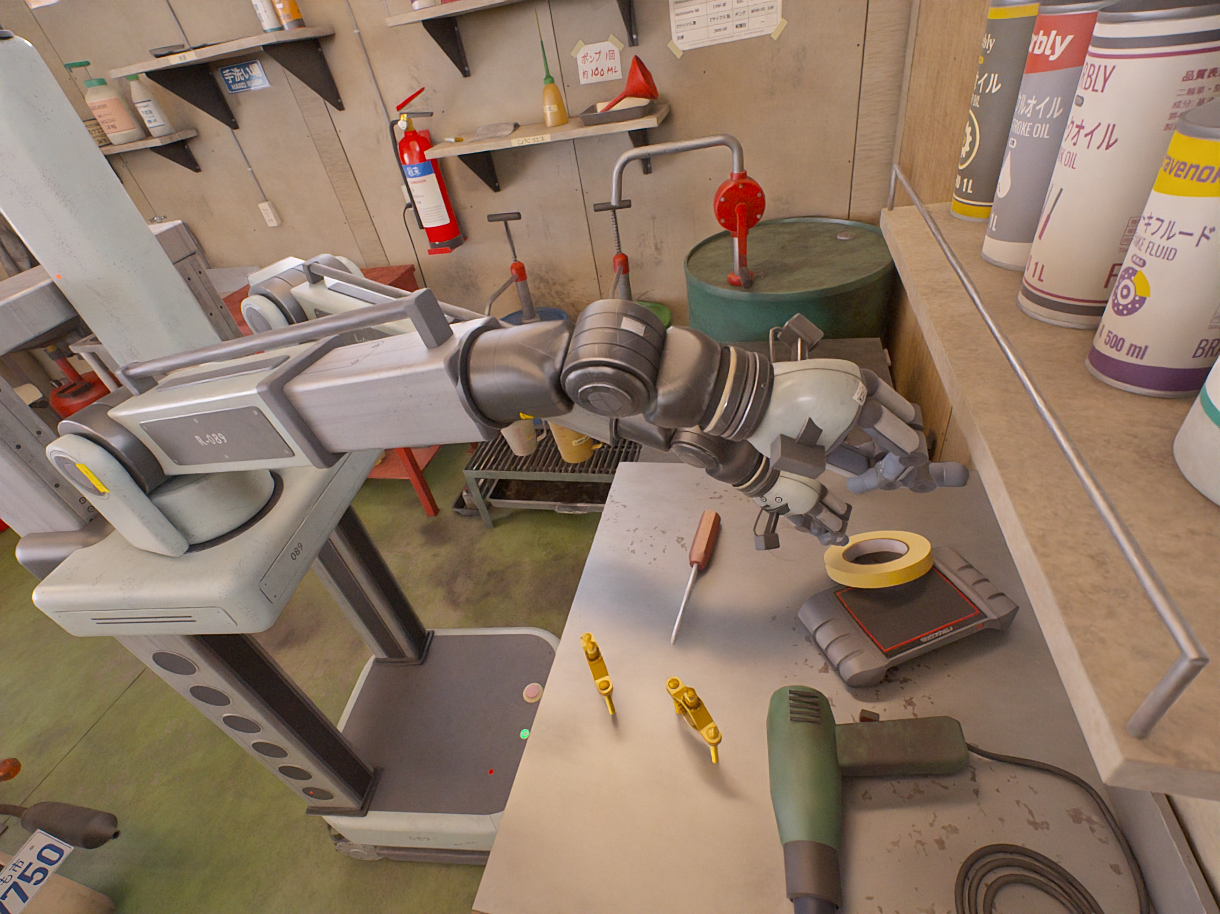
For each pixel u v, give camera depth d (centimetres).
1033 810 54.5
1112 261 39.6
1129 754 21.0
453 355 38.3
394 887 132.1
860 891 51.8
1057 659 25.8
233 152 214.4
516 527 221.1
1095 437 33.9
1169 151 31.4
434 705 138.1
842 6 149.4
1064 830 52.9
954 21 110.9
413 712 137.5
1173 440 32.7
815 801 52.4
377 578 132.7
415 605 198.3
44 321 68.9
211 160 218.5
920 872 52.2
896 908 50.5
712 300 153.5
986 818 54.6
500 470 203.0
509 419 40.5
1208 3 31.2
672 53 164.1
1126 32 33.9
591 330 35.1
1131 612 25.2
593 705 69.9
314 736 108.6
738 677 69.7
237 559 63.6
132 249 68.4
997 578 74.7
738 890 53.3
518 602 192.0
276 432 48.5
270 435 49.1
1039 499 30.9
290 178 215.7
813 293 139.5
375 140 199.4
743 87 165.3
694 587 81.3
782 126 169.1
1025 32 51.7
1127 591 26.0
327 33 176.6
